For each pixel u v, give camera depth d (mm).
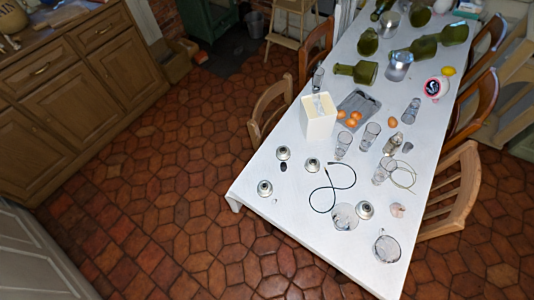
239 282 1473
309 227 874
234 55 2701
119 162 2002
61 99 1657
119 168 1970
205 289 1465
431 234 883
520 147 1763
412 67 1305
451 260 1473
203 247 1596
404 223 863
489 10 1672
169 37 2708
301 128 1114
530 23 1373
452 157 1004
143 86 2163
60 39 1516
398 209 854
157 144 2081
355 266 797
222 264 1533
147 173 1929
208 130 2135
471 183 833
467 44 1384
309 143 1073
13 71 1391
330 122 993
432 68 1292
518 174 1750
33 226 1629
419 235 936
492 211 1619
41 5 1667
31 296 1051
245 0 2855
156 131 2162
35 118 1590
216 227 1663
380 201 912
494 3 1633
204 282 1484
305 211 907
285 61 2594
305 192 948
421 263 1474
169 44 2586
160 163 1973
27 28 1507
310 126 986
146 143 2094
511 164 1796
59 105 1662
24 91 1470
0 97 1392
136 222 1715
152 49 2517
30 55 1429
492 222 1583
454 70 1210
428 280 1423
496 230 1552
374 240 838
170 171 1927
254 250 1568
